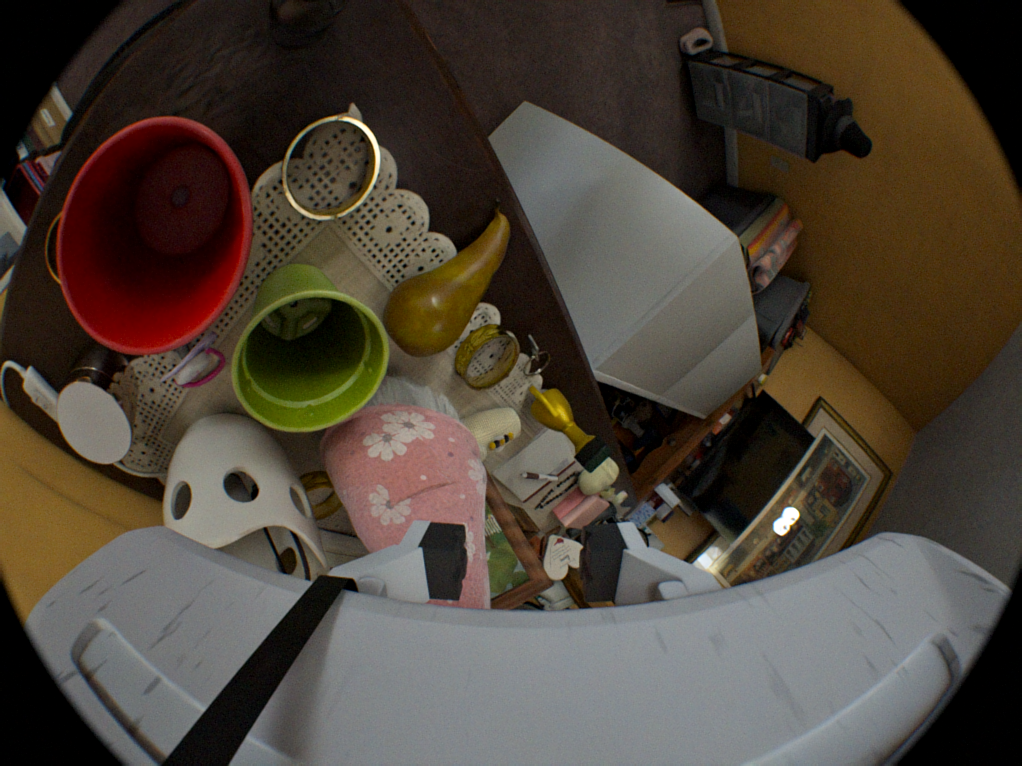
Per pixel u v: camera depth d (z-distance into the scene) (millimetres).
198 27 61
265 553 261
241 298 206
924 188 543
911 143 464
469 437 303
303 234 208
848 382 1694
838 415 1626
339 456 256
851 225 1142
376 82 166
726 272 545
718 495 1578
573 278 667
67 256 53
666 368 764
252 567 54
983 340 496
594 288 636
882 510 1233
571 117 1041
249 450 214
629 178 614
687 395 1028
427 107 197
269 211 183
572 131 721
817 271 1599
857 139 626
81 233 60
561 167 726
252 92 123
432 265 286
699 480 1653
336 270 240
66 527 99
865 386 1617
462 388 400
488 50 743
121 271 103
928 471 880
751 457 1580
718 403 1387
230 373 230
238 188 101
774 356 1738
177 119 62
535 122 806
